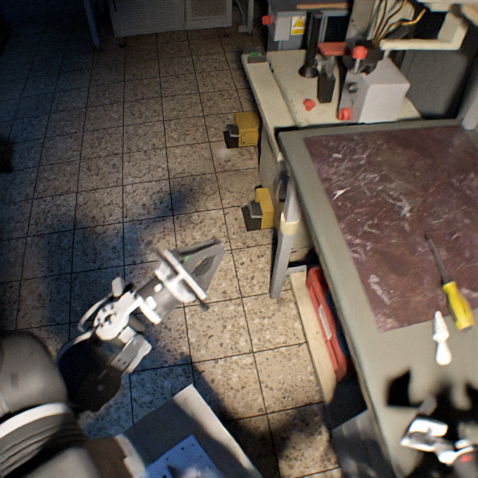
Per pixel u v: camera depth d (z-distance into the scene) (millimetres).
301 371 1515
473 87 1249
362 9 1217
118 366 524
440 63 1397
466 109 1307
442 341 672
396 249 808
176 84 2598
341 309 739
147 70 2701
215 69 2715
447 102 1406
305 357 1549
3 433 288
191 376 1493
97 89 2565
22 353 337
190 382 1479
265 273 1771
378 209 870
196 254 567
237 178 2101
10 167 2125
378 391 640
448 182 928
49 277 1723
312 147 981
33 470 259
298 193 916
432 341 693
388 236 827
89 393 501
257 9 3335
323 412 1421
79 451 269
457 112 1316
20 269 1740
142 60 2783
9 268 1741
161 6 2662
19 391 319
